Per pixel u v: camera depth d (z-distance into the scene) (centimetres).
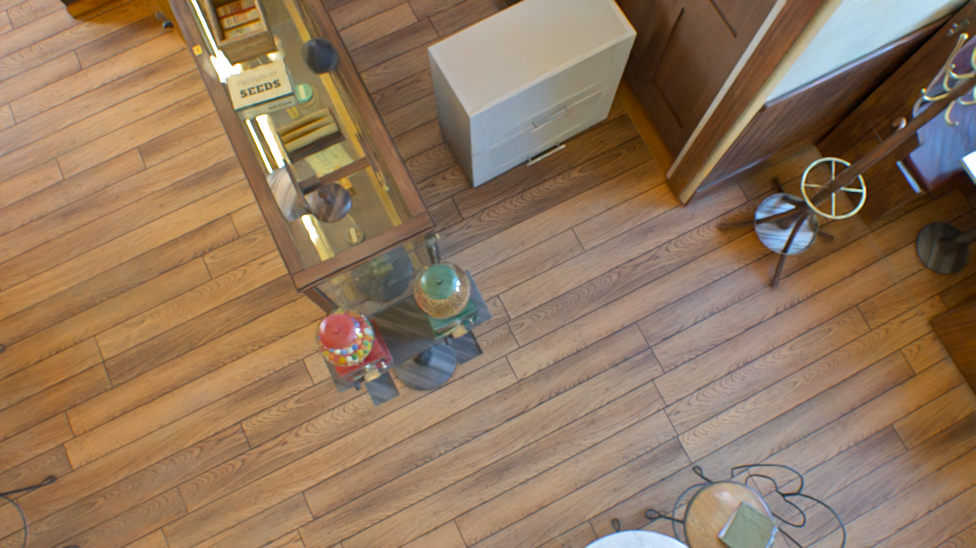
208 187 350.2
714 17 264.5
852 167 266.0
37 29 371.3
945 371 329.6
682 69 308.1
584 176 352.2
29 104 360.8
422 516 313.7
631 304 336.8
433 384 325.7
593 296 337.7
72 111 359.9
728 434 322.6
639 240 344.4
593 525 313.1
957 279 340.3
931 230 344.1
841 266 341.6
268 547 310.3
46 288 337.7
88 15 373.3
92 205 347.8
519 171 352.7
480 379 328.2
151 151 354.7
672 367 329.8
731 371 329.4
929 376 329.1
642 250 343.2
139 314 334.9
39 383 326.9
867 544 311.2
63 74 364.9
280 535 311.6
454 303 226.0
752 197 349.9
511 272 340.4
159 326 333.6
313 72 246.0
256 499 315.1
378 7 374.6
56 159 353.6
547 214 347.4
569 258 342.1
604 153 355.1
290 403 325.3
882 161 315.3
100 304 336.0
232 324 333.9
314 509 314.2
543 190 350.3
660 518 313.8
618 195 349.8
